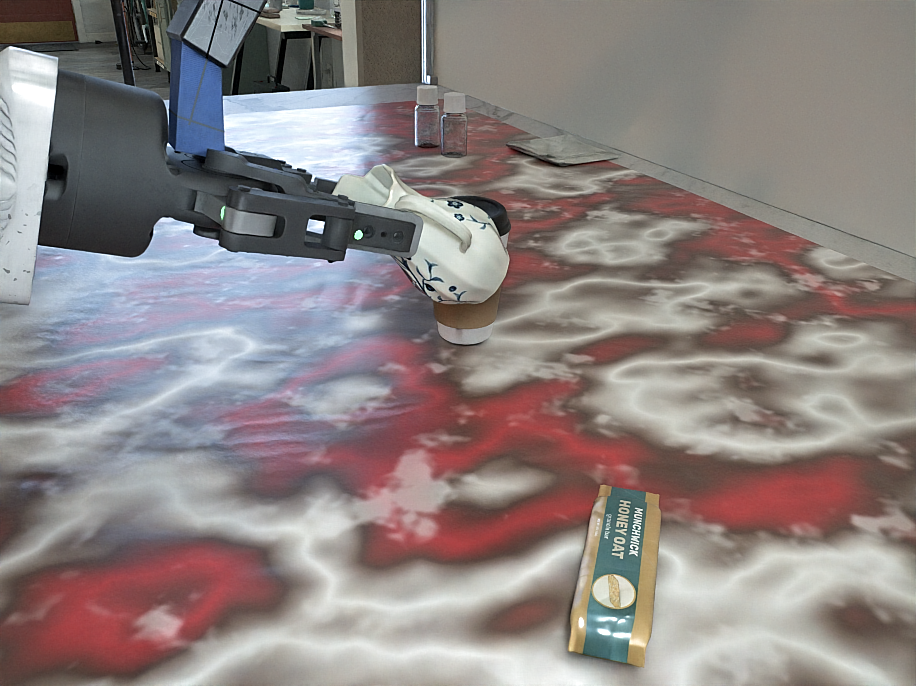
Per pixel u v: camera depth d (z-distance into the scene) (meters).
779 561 0.431
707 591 0.411
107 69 6.934
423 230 0.420
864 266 0.819
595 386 0.593
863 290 0.764
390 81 2.500
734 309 0.720
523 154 1.203
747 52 0.985
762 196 1.009
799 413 0.565
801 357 0.640
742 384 0.600
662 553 0.435
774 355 0.642
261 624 0.386
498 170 1.120
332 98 1.571
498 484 0.487
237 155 0.366
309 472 0.494
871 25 0.837
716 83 1.039
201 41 0.337
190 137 0.358
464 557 0.430
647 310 0.714
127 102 0.335
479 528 0.451
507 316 0.698
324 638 0.379
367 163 1.141
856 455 0.520
